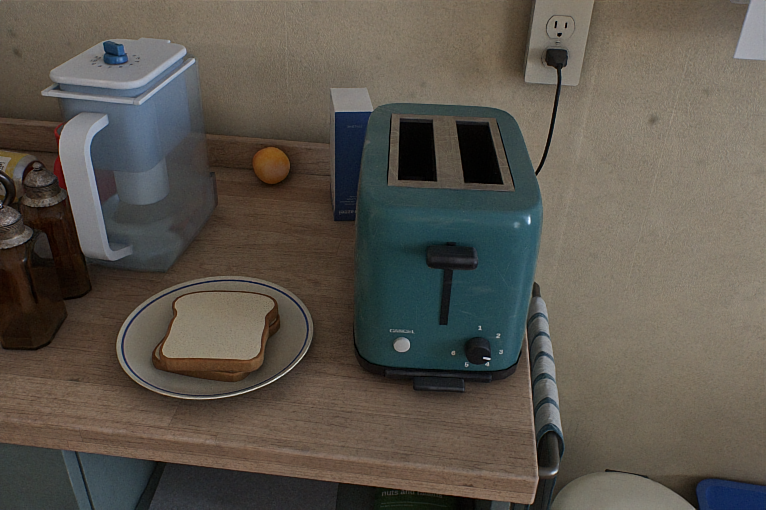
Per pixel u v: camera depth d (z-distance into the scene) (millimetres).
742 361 1189
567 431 1318
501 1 926
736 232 1064
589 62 954
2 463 694
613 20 923
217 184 1007
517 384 685
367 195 603
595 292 1149
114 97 703
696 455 1314
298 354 683
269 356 695
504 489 601
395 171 639
